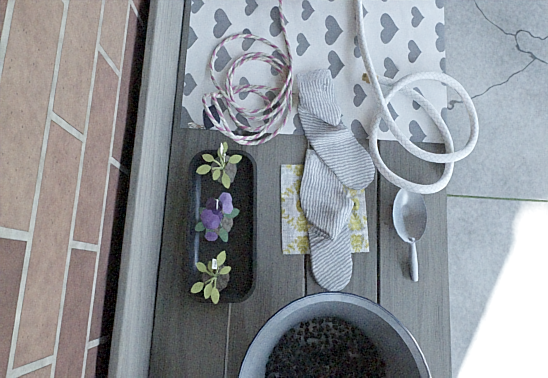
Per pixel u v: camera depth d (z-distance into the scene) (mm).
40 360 447
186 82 837
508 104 1744
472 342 1564
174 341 747
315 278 769
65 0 462
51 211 454
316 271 771
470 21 1812
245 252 777
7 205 378
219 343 748
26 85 398
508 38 1801
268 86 832
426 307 768
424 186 760
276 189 802
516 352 1561
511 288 1604
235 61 840
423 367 637
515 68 1776
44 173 437
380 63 854
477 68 1772
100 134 572
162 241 779
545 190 1679
